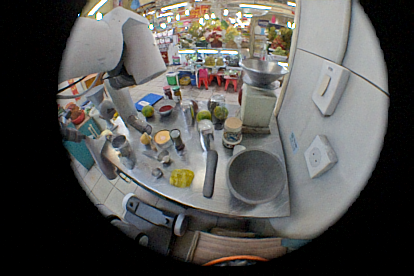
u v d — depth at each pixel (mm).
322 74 224
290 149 406
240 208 253
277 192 212
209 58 2842
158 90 2657
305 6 300
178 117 619
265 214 227
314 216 136
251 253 135
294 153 362
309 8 276
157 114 630
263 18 4734
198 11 4616
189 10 4689
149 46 156
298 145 350
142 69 153
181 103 524
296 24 418
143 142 411
